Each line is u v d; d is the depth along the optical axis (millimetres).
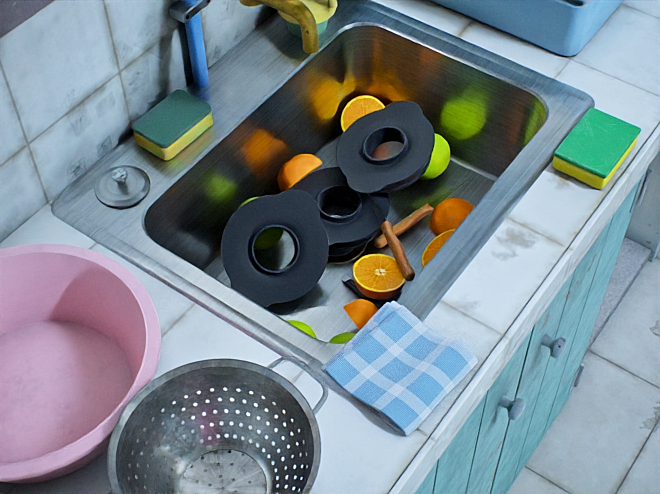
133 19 1187
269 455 997
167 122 1252
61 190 1222
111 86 1210
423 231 1400
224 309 1105
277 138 1389
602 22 1400
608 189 1217
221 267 1363
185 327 1095
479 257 1153
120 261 1154
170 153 1244
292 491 925
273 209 1301
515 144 1399
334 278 1349
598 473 1850
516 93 1344
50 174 1191
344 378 1040
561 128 1280
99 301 1063
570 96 1319
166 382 941
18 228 1187
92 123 1213
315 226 1310
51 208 1205
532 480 1843
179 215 1270
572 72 1352
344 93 1490
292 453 948
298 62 1367
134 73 1236
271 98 1334
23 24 1045
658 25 1413
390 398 1015
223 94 1328
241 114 1303
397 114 1422
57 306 1086
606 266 1493
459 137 1457
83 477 984
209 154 1269
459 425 1071
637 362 2001
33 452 996
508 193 1211
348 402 1034
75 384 1045
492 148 1431
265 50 1383
